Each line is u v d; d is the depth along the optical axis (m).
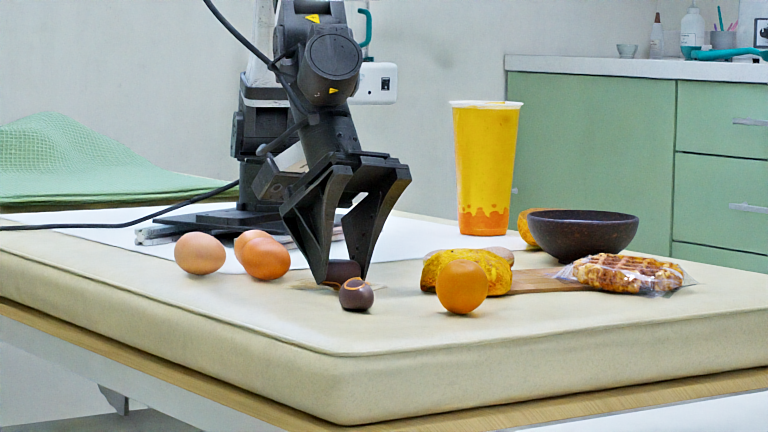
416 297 1.611
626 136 3.779
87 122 3.503
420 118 4.002
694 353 1.579
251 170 1.991
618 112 3.798
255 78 1.938
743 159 3.487
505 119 2.069
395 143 3.967
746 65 3.451
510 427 1.454
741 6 3.724
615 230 1.816
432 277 1.633
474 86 4.086
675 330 1.565
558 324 1.499
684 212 3.639
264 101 1.949
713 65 3.529
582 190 3.913
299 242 1.627
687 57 4.063
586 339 1.502
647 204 3.732
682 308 1.591
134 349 1.702
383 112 3.938
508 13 4.125
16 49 3.395
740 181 3.496
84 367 1.810
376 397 1.369
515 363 1.452
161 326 1.604
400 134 3.973
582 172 3.910
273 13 1.907
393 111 3.954
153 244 1.941
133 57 3.549
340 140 1.625
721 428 1.444
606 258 1.720
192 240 1.703
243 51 3.703
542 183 4.034
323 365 1.366
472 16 4.061
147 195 2.426
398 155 3.976
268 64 1.651
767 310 1.643
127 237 2.013
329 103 1.619
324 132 1.628
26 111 3.421
